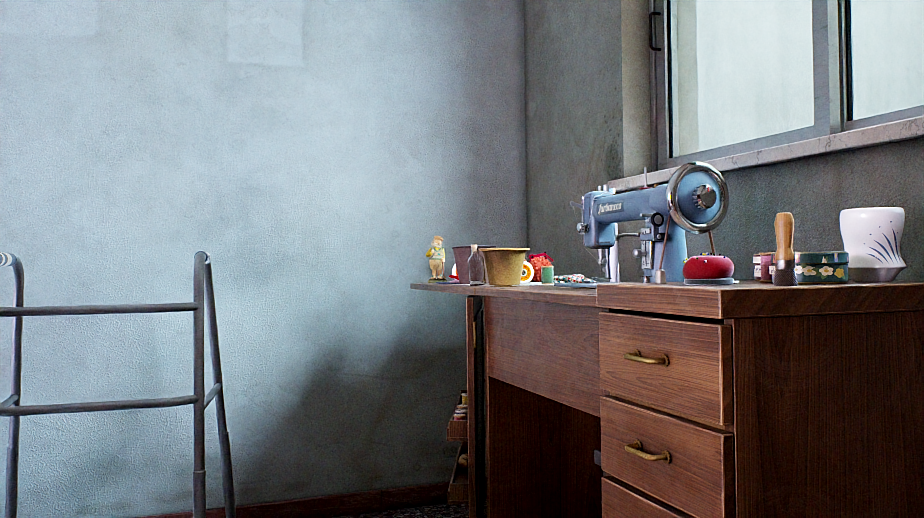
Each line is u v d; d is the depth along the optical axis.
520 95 2.686
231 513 2.219
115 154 2.243
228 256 2.344
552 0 2.479
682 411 1.001
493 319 1.691
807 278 1.039
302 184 2.424
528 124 2.664
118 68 2.251
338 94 2.469
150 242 2.271
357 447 2.467
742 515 0.934
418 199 2.552
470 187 2.616
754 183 1.587
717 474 0.934
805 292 0.968
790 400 0.962
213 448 2.319
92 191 2.221
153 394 2.265
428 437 2.548
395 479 2.507
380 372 2.497
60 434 2.180
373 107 2.507
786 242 0.998
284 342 2.396
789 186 1.493
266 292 2.380
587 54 2.260
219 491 2.322
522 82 2.689
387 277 2.511
